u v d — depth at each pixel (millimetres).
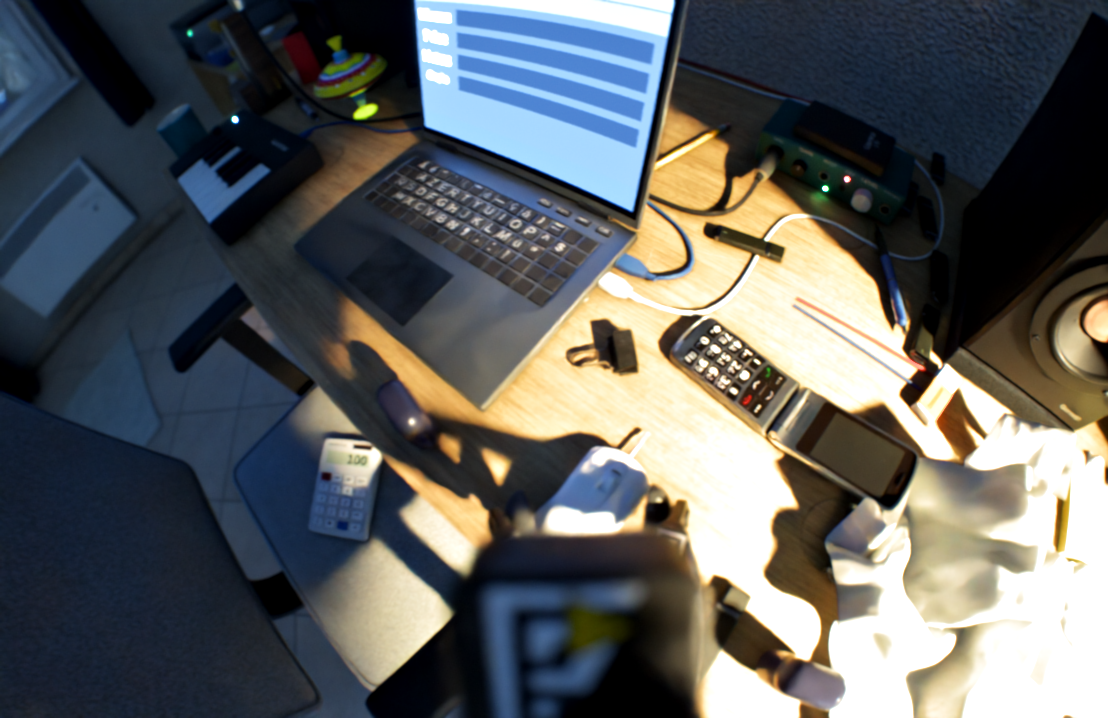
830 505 263
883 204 363
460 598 76
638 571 73
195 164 580
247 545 1011
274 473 629
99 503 322
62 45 957
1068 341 188
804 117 392
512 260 400
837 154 376
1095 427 225
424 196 466
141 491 394
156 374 1377
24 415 293
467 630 75
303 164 528
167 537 382
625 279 387
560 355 357
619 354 332
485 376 341
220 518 1058
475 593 75
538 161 422
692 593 71
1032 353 218
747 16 517
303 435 651
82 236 1493
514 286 382
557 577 74
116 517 332
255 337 617
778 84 569
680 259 391
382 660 474
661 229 412
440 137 502
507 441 326
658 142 325
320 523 559
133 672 214
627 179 365
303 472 620
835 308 342
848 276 356
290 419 675
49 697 137
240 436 1191
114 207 1574
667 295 373
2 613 150
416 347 364
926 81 397
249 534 1027
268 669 346
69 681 160
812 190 417
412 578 526
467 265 402
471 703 73
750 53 561
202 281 1599
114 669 201
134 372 1394
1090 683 122
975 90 351
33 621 170
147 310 1580
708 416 313
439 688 292
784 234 391
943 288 322
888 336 320
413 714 281
